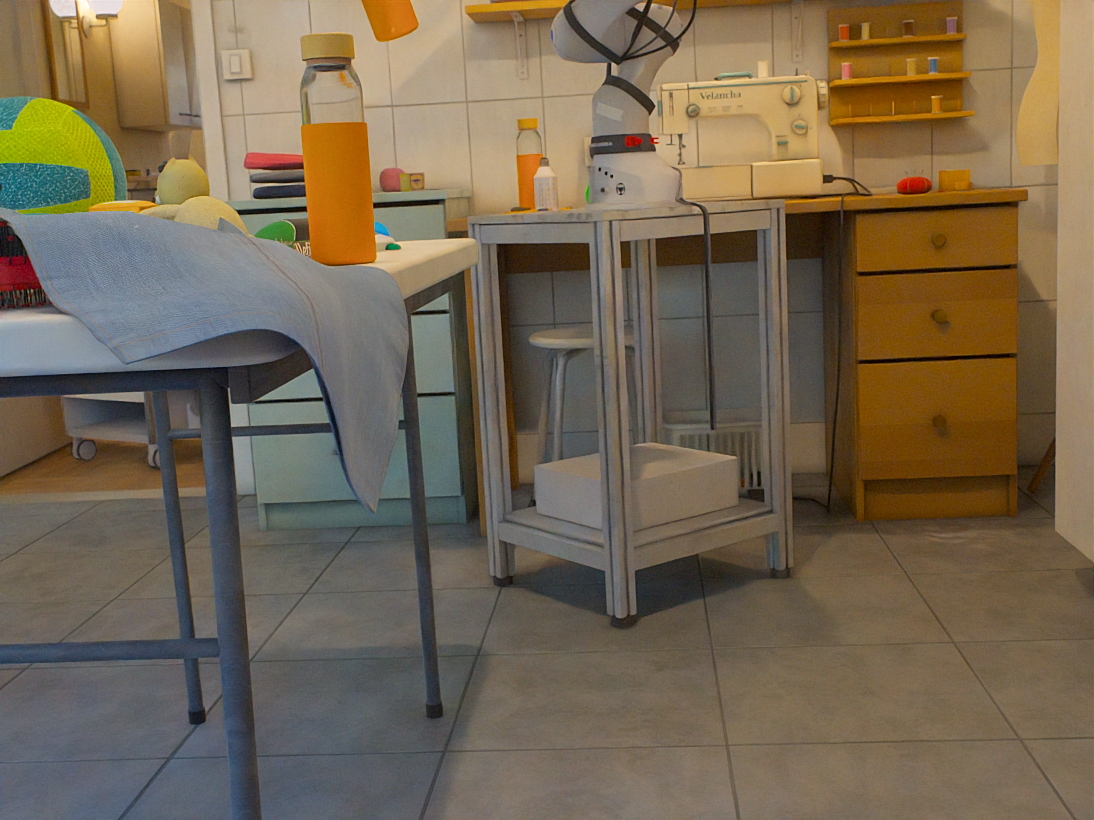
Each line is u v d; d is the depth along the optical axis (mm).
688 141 3597
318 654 2452
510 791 1850
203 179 1243
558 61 3586
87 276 974
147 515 3649
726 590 2700
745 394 3701
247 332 913
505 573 2798
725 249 3571
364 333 1107
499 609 2658
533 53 3587
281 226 1500
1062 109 2475
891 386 3089
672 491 2643
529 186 3451
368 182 1425
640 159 2575
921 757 1887
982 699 2081
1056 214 3563
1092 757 1860
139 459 4480
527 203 3462
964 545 2929
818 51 3535
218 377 1016
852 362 3131
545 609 2642
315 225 1417
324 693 2256
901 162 3568
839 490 3439
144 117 6628
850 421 3200
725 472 2726
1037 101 3214
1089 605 2492
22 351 920
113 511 3722
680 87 3216
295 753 2017
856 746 1934
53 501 3895
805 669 2246
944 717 2020
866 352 3080
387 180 3571
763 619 2511
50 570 3139
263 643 2535
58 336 916
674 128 3233
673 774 1875
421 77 3618
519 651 2409
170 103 6642
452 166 3652
